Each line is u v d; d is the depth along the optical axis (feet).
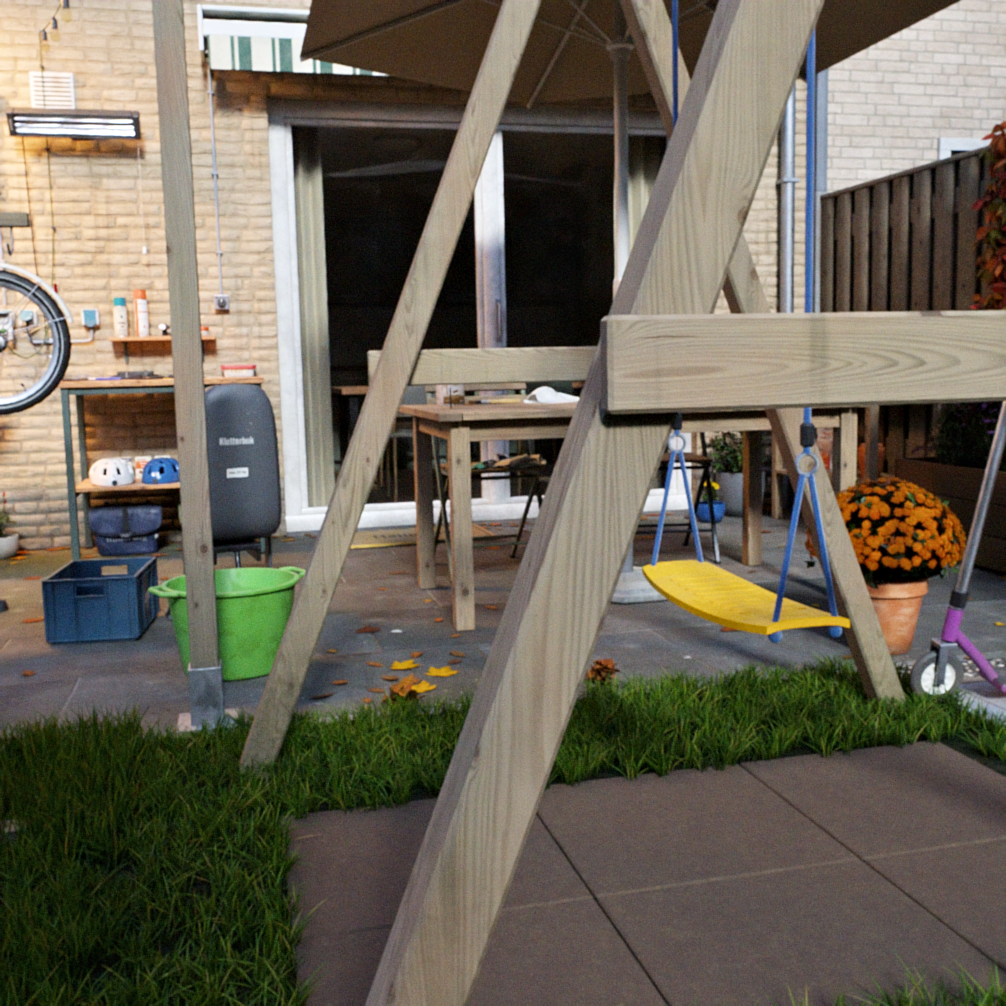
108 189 18.322
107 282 18.482
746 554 15.744
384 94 19.222
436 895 3.057
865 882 6.145
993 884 6.088
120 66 18.163
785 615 5.411
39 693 10.233
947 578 14.530
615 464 3.044
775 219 21.231
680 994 5.100
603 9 14.686
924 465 16.073
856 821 6.954
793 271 21.094
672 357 2.963
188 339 8.803
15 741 8.324
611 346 2.923
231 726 9.096
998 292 15.666
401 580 15.250
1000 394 3.219
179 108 8.598
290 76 18.813
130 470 17.625
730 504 20.521
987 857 6.416
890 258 19.089
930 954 5.391
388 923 5.813
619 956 5.438
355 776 7.970
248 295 19.047
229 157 18.722
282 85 18.796
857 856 6.505
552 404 13.636
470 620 12.266
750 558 15.691
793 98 20.687
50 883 6.070
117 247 18.454
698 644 11.451
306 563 16.756
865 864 6.362
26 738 8.147
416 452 14.371
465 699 9.749
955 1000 5.003
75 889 6.146
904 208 18.448
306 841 6.845
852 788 7.487
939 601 13.182
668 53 8.075
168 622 13.016
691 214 3.017
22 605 14.173
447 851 3.057
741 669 9.877
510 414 11.964
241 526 12.579
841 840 6.691
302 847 6.761
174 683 10.459
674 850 6.601
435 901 3.059
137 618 12.094
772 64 3.026
